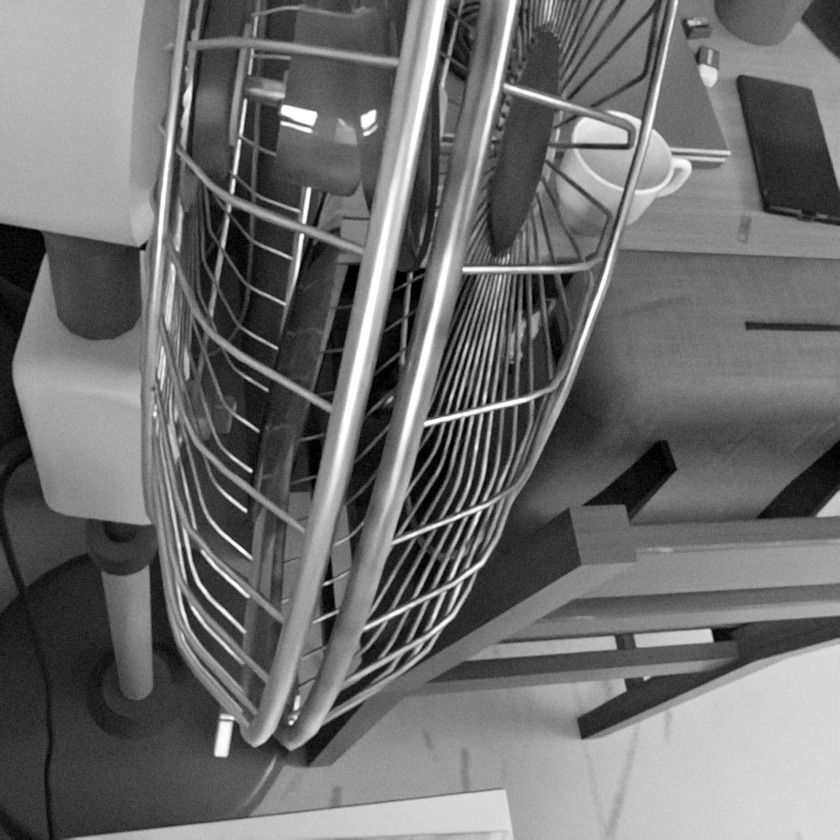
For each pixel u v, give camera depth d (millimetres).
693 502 719
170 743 1141
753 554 485
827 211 789
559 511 705
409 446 159
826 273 618
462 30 772
